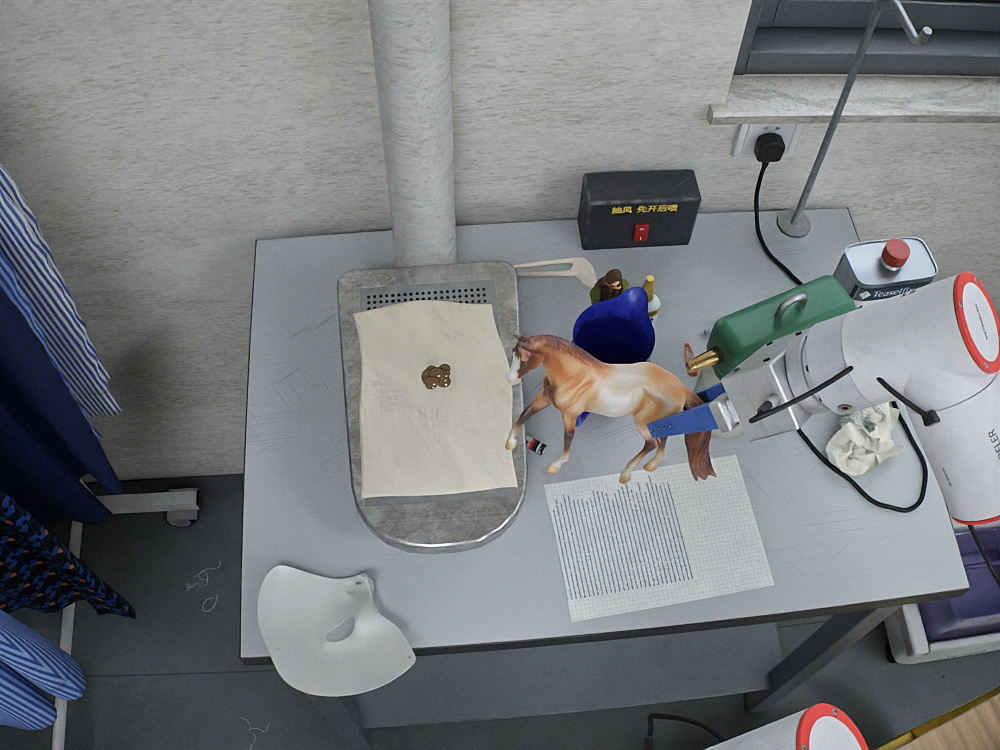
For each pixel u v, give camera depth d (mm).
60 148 1148
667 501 1122
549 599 1062
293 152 1204
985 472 690
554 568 1080
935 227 1447
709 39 1097
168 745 1773
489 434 1051
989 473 689
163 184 1228
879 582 1071
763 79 1216
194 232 1318
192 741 1779
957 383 680
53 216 1255
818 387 723
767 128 1224
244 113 1137
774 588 1068
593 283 1272
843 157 1293
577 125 1208
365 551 1088
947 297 669
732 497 1125
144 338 1530
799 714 567
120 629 1889
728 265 1299
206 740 1781
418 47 925
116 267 1366
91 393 1270
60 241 1301
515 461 1037
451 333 1118
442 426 1057
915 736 1655
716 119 1187
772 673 1644
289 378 1202
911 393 706
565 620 1050
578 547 1093
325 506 1115
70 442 1115
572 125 1207
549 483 1134
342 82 1112
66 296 1166
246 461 1143
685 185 1239
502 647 1052
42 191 1210
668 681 1659
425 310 1134
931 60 1211
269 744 1781
